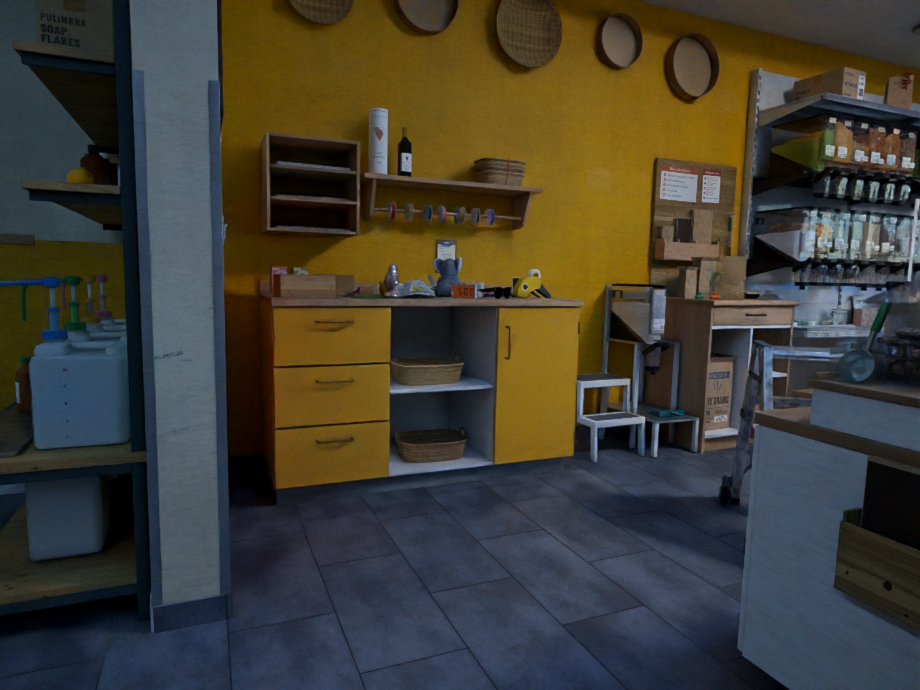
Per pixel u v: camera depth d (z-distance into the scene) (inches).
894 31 156.98
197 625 67.00
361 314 101.24
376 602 72.50
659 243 150.23
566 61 137.33
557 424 119.16
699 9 146.76
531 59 132.90
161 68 59.82
